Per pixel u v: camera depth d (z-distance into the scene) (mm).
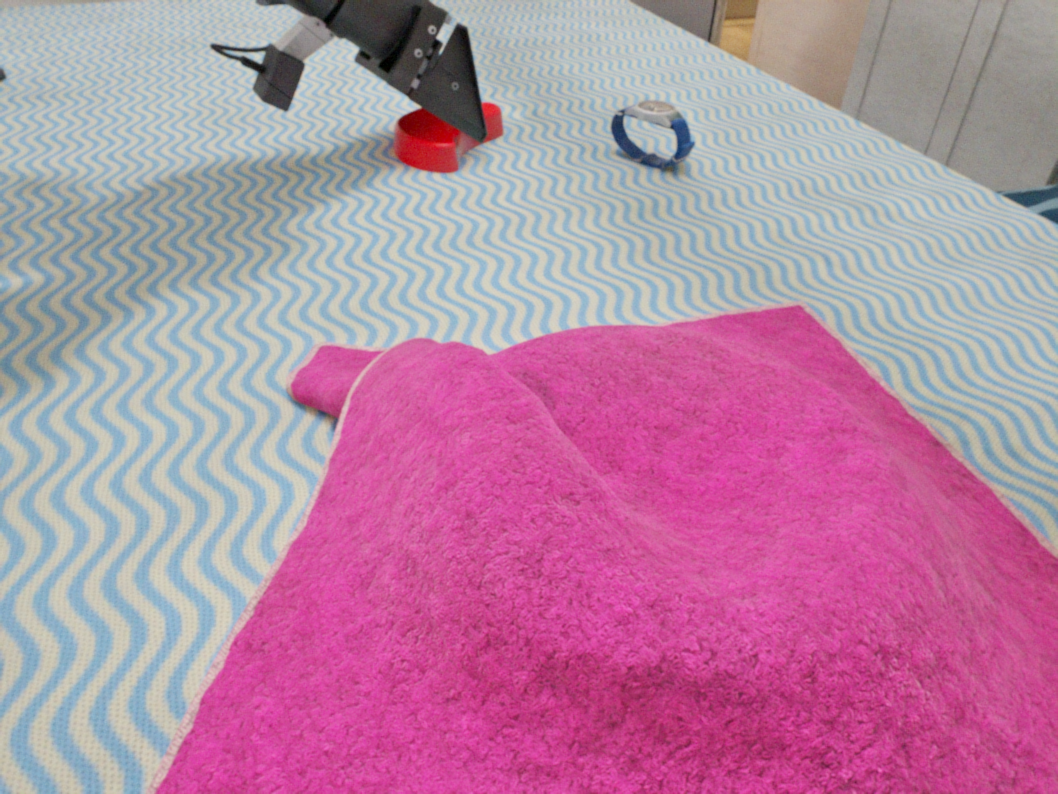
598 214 620
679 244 584
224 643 304
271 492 373
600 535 284
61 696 289
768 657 257
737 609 269
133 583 330
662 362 386
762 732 254
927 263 571
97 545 345
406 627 295
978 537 351
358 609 310
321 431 409
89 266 536
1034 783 262
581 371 378
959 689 272
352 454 362
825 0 2833
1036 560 347
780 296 529
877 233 607
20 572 333
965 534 346
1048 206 1420
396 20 635
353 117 778
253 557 343
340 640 303
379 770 267
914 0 1994
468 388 334
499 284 531
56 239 564
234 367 450
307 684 291
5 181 639
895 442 400
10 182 638
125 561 339
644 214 622
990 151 1878
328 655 299
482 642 274
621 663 256
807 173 697
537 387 368
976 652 286
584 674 259
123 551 343
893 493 315
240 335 476
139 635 310
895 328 501
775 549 300
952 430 423
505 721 270
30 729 279
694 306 516
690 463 357
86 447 395
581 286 532
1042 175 1760
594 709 260
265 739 274
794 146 748
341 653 300
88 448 394
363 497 342
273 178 658
